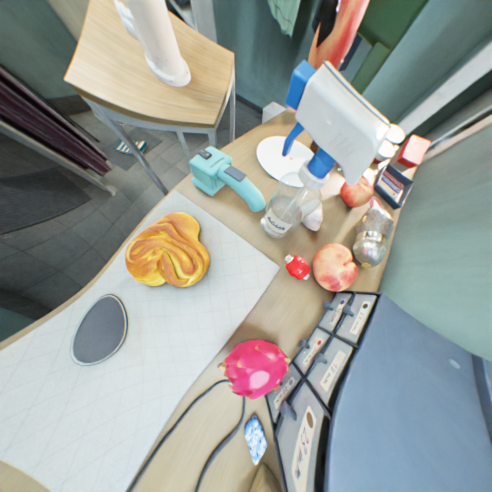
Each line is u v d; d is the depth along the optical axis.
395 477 0.121
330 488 0.112
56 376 0.181
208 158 0.229
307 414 0.142
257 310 0.252
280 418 0.163
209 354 0.214
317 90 0.071
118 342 0.192
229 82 0.408
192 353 0.210
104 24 0.356
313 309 0.265
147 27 0.306
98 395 0.180
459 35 0.841
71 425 0.174
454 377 0.149
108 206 1.093
